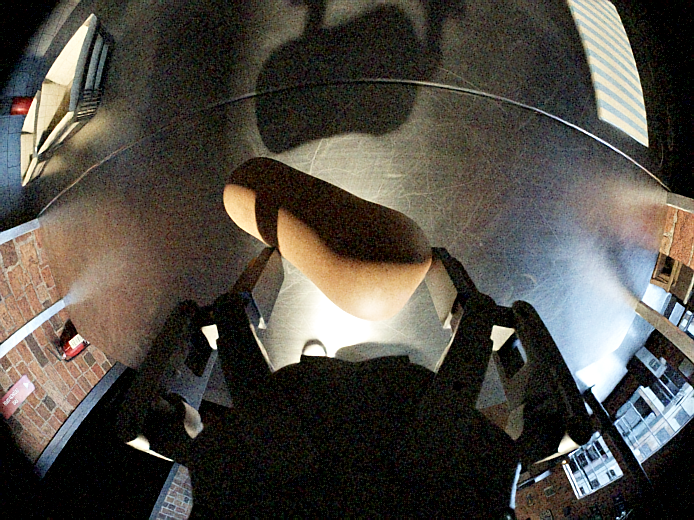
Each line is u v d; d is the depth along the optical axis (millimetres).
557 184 152
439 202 168
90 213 176
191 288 208
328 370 52
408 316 208
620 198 143
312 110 146
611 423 1158
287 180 105
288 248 102
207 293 209
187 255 193
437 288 98
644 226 149
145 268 203
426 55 123
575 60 92
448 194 166
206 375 65
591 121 118
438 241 180
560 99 118
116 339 278
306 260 98
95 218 179
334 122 149
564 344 232
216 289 206
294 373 51
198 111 143
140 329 249
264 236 109
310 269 99
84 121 119
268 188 103
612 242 167
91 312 262
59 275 239
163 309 224
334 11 109
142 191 168
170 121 143
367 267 84
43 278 355
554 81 112
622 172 130
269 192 102
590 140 127
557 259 181
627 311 216
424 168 159
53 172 142
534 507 2946
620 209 149
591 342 238
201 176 164
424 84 135
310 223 95
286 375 50
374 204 101
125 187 165
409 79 133
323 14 111
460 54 119
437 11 103
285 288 201
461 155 153
